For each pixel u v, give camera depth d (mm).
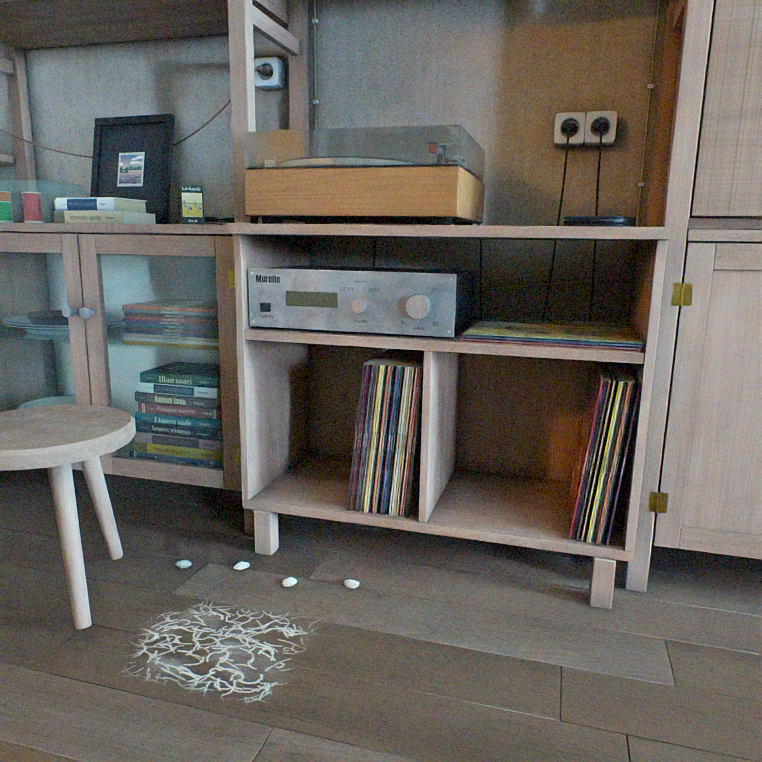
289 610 1194
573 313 1521
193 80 1664
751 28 1042
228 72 1634
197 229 1384
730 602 1246
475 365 1544
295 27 1524
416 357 1362
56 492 1078
